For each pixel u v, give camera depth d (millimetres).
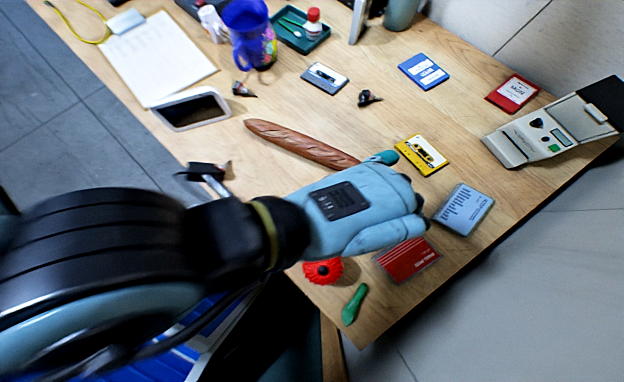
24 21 1646
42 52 1569
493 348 283
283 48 540
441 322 377
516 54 469
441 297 432
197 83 533
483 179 441
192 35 566
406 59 512
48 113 1451
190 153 493
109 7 605
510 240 446
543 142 390
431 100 485
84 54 574
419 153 451
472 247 415
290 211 137
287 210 137
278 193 461
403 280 393
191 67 539
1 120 1462
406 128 475
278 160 477
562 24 389
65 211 89
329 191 169
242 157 483
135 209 100
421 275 409
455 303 394
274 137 456
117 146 1365
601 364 206
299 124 492
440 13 514
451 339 335
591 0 347
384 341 428
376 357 405
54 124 1429
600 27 361
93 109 1436
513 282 352
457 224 409
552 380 219
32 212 91
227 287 122
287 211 136
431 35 522
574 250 330
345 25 543
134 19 570
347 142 476
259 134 467
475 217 409
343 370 416
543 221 432
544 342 252
